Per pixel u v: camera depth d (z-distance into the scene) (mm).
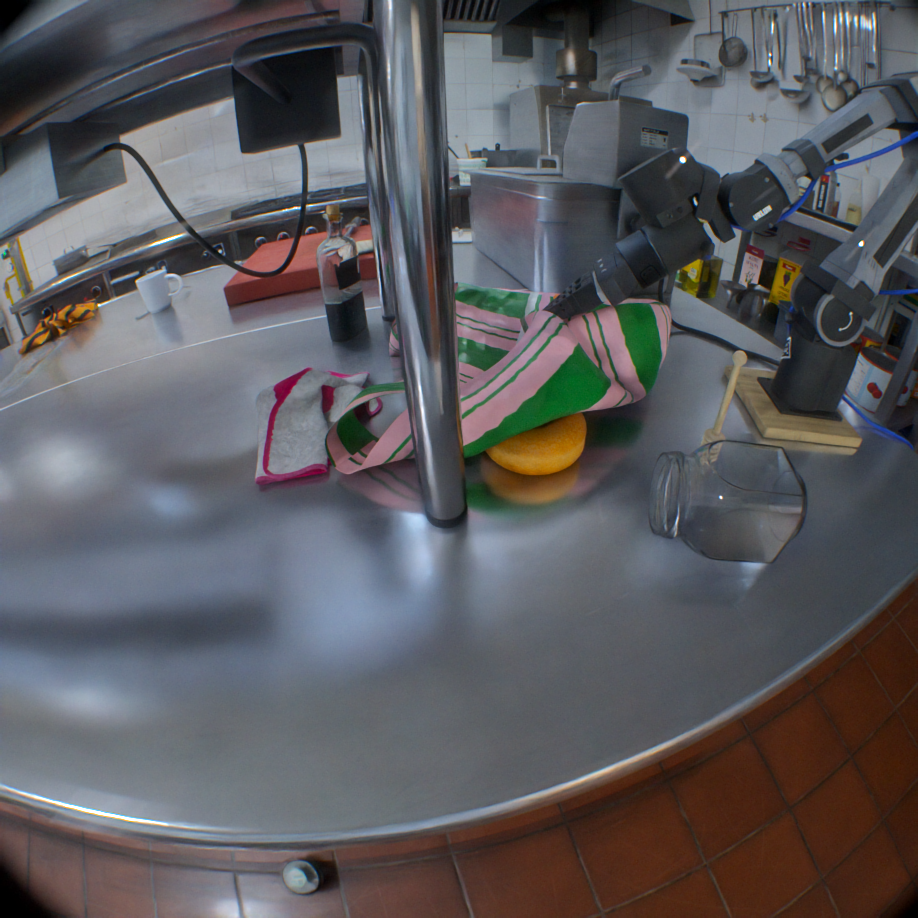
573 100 1895
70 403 512
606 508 326
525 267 730
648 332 415
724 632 234
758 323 1318
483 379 333
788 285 1273
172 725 186
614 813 701
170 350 627
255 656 231
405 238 187
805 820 568
